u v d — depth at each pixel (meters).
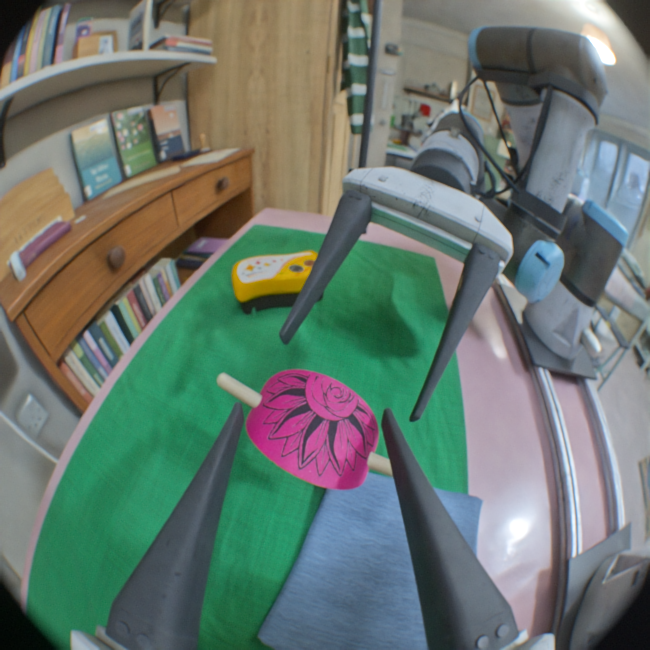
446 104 2.812
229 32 0.496
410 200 0.156
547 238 0.163
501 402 0.241
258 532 0.149
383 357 0.281
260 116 0.706
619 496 0.097
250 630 0.090
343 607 0.106
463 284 0.131
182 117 0.707
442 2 1.281
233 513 0.157
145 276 0.501
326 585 0.118
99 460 0.155
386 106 1.450
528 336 0.286
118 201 0.364
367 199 0.166
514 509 0.153
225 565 0.125
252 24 0.477
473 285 0.128
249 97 0.663
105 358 0.402
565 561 0.088
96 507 0.122
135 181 0.478
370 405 0.237
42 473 0.300
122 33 0.255
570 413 0.220
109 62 0.218
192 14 0.423
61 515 0.097
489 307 0.370
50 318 0.221
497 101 2.302
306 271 0.311
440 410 0.235
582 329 0.231
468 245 0.149
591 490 0.136
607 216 0.152
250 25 0.480
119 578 0.086
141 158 0.561
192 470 0.175
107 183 0.462
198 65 0.525
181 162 0.611
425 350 0.293
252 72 0.601
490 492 0.170
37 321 0.195
